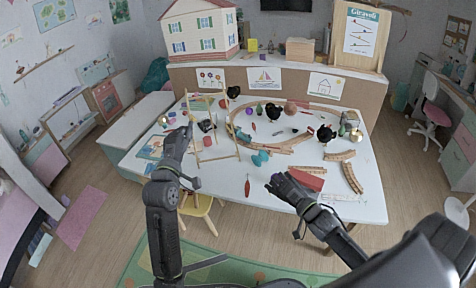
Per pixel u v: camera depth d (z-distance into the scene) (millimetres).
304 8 1968
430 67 1534
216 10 881
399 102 1942
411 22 1557
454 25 1073
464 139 896
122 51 2450
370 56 849
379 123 1843
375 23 712
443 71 1421
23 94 1051
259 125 931
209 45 1049
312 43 914
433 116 1257
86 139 2037
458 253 81
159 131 961
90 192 1350
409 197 1112
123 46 2434
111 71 2333
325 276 840
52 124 1553
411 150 1482
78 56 1702
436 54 1638
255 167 729
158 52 3142
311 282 828
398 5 1494
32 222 811
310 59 984
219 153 800
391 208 1081
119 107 2389
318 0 1910
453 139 1073
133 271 885
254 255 987
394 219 1014
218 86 1215
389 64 2127
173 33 1036
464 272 64
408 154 1447
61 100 1463
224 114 1030
